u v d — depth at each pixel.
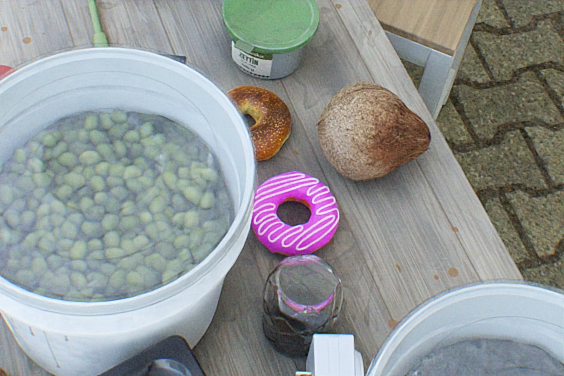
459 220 1.120
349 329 1.014
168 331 0.870
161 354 0.833
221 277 0.837
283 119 1.141
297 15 1.189
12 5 1.232
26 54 1.186
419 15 1.416
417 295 1.051
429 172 1.157
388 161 1.081
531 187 1.937
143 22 1.245
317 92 1.211
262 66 1.187
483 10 2.236
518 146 1.995
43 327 0.786
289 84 1.213
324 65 1.241
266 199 1.061
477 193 1.909
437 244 1.095
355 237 1.086
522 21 2.230
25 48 1.191
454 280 1.069
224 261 0.845
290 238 1.036
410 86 1.239
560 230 1.877
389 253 1.079
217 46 1.237
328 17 1.296
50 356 0.888
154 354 0.832
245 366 0.973
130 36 1.227
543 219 1.888
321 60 1.246
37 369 0.942
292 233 1.037
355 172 1.084
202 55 1.224
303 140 1.161
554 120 2.053
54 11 1.236
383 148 1.068
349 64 1.248
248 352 0.983
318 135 1.103
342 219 1.099
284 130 1.135
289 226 1.050
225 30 1.256
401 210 1.117
